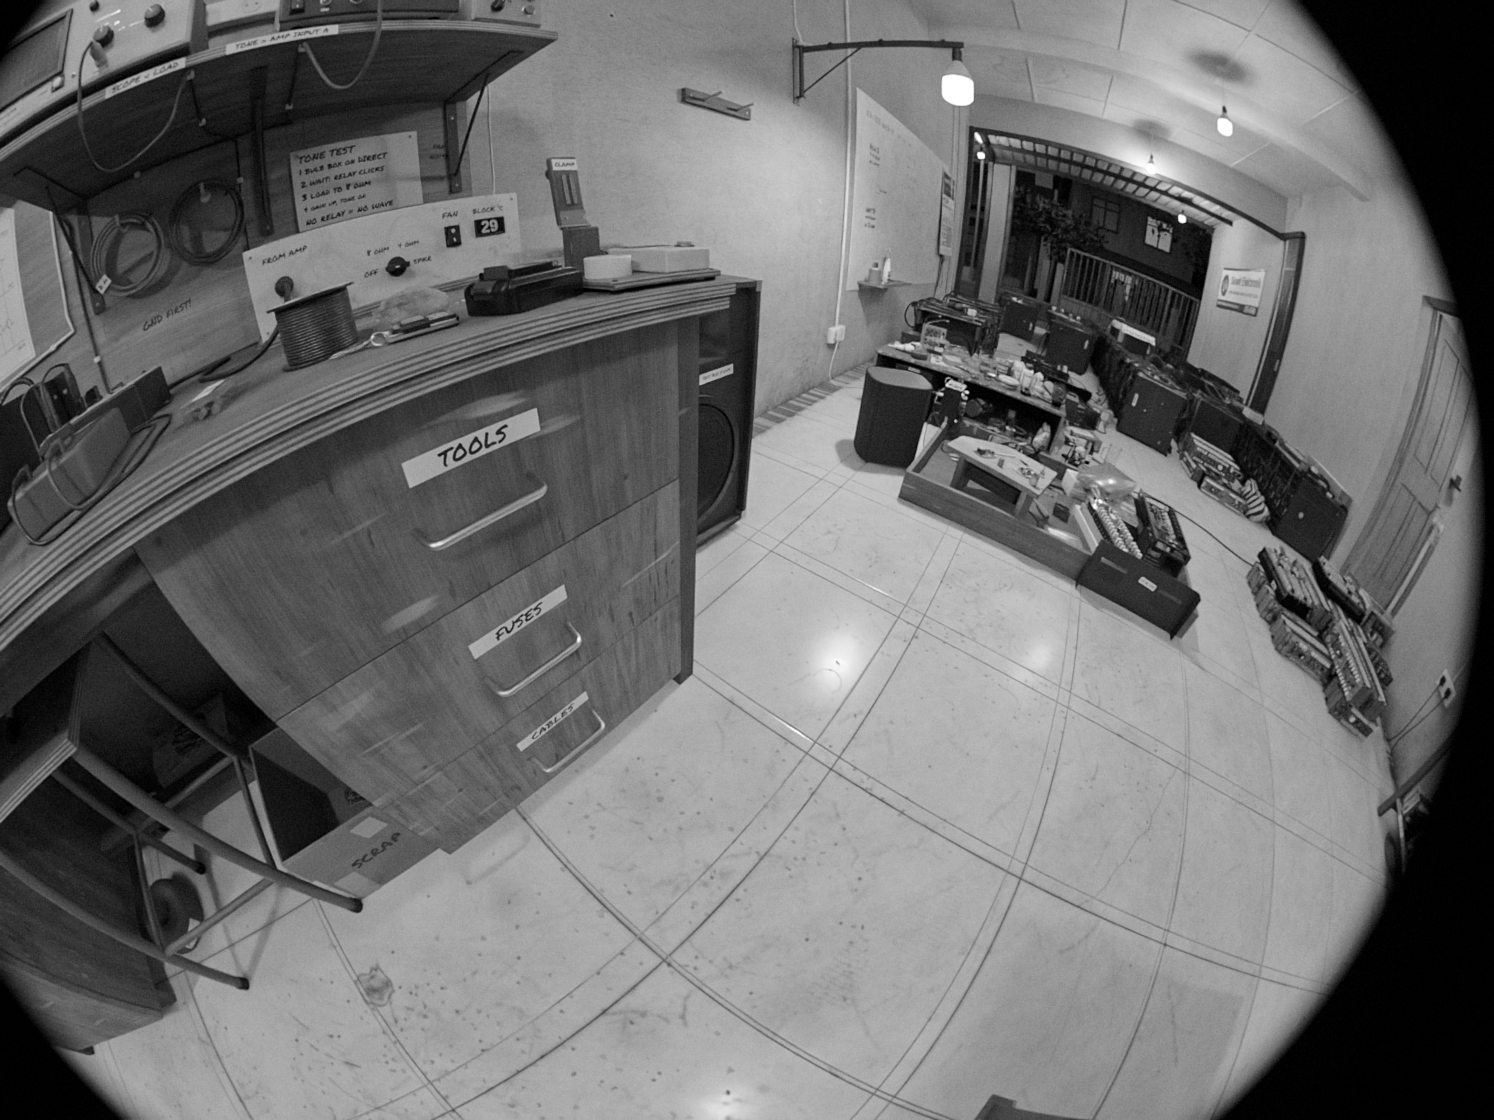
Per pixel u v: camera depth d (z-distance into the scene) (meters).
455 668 0.488
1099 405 2.493
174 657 0.639
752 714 0.937
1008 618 1.095
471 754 0.562
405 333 0.327
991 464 1.357
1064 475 1.640
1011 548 1.338
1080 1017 0.238
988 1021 0.320
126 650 0.522
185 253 0.412
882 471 1.771
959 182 3.571
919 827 0.681
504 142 0.818
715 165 1.312
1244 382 2.267
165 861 0.413
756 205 1.552
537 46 0.478
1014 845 0.597
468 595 0.466
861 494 1.633
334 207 0.618
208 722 0.619
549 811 0.756
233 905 0.311
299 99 0.379
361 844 0.502
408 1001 0.398
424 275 0.607
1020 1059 0.225
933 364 1.970
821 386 2.589
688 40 0.955
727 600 1.223
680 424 0.630
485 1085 0.293
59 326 0.244
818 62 1.376
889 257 2.523
